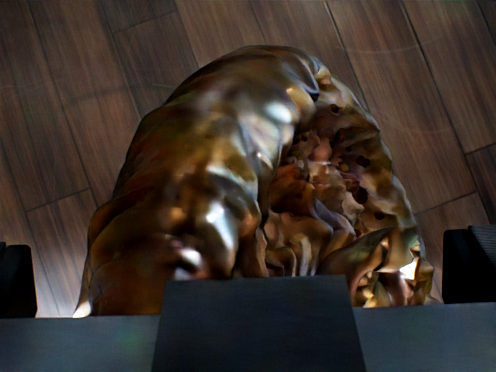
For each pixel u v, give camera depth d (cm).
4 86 121.2
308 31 119.5
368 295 6.7
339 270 6.7
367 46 118.9
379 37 118.9
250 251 8.0
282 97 8.9
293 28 119.7
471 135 117.0
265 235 8.3
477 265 9.1
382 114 117.9
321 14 119.7
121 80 120.4
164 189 8.0
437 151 117.1
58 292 118.2
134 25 121.0
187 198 7.9
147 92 120.0
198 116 8.4
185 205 7.9
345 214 9.8
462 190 116.4
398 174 117.1
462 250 9.4
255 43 119.8
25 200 119.6
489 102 117.3
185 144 8.2
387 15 119.1
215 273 7.8
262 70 9.0
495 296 8.7
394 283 6.9
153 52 120.5
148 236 7.8
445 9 118.8
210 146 8.2
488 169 116.4
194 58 120.1
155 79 120.1
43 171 119.8
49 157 119.9
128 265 7.8
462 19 118.5
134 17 121.1
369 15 119.3
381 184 10.5
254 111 8.6
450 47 118.2
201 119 8.4
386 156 10.5
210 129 8.3
